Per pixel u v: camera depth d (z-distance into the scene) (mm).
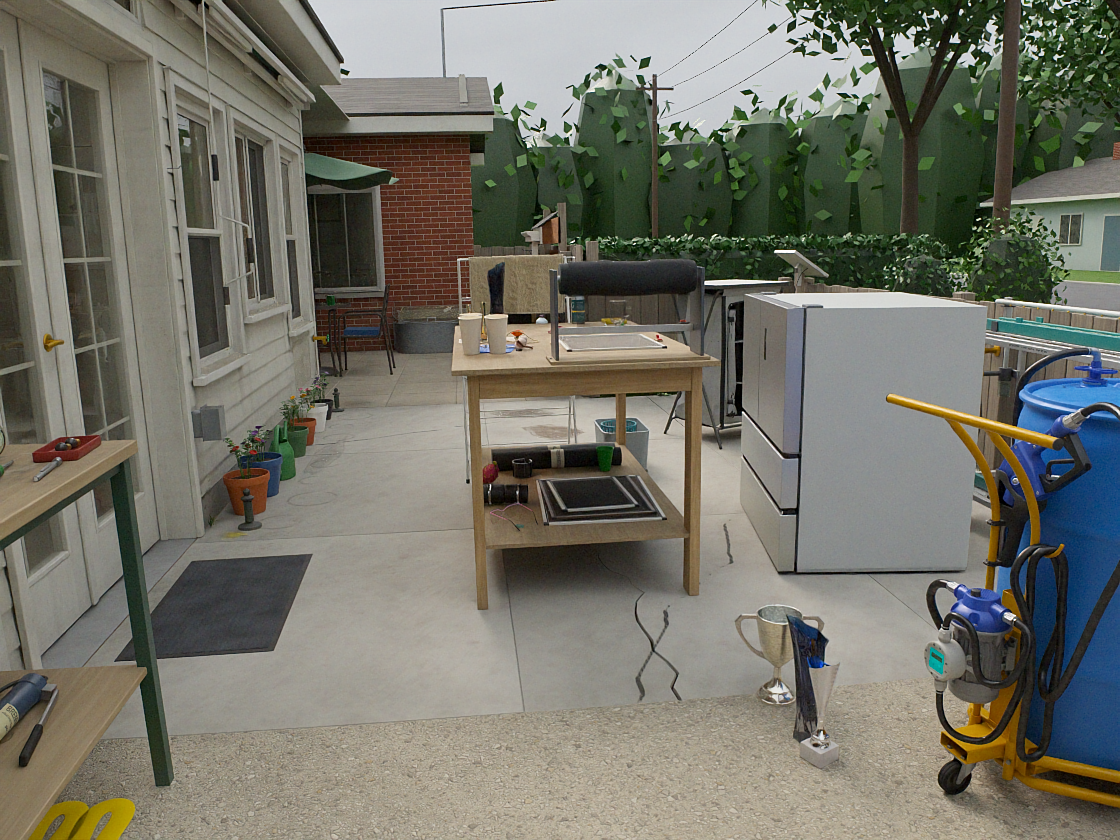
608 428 4867
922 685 2403
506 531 3101
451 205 10505
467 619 2920
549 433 5786
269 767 2085
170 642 2765
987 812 1848
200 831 1847
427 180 10413
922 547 3188
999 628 1784
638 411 6485
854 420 3101
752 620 2860
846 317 3026
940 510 3155
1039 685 1788
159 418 3668
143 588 1922
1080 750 1811
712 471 4743
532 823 1866
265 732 2241
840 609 2925
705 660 2593
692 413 2936
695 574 3059
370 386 7951
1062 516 1778
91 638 2794
